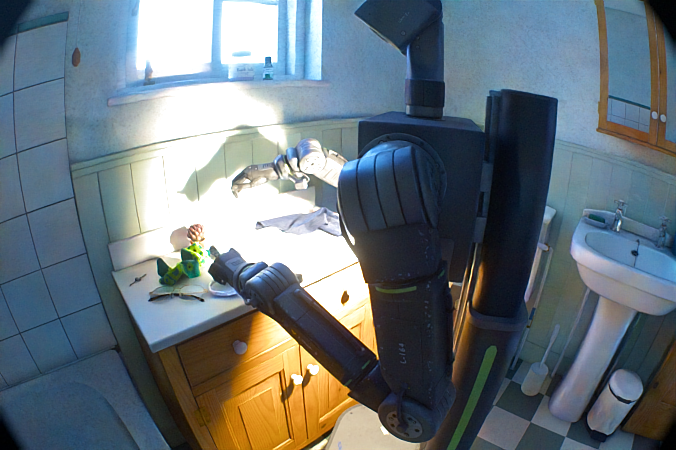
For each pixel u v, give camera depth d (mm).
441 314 396
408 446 925
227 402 772
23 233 587
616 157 1020
